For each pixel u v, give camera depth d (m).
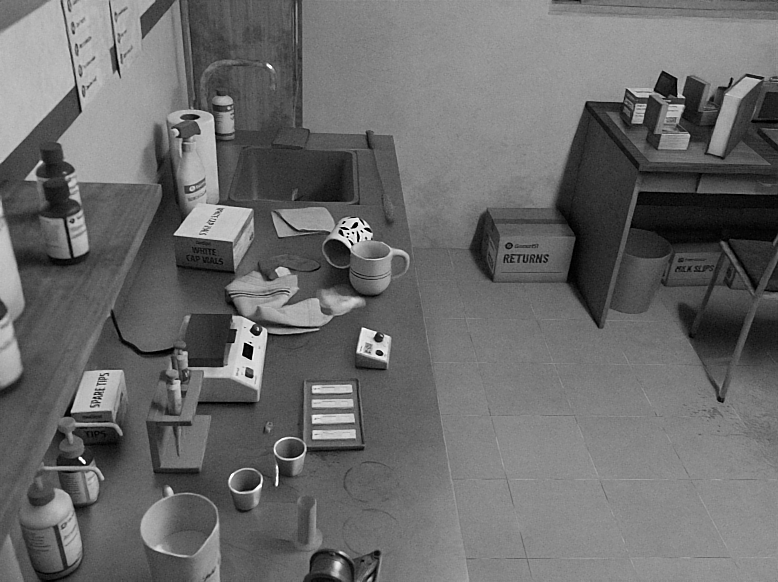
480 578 2.081
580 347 3.027
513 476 2.411
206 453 1.185
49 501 0.935
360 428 1.247
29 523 0.927
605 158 3.109
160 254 1.695
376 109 3.274
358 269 1.556
